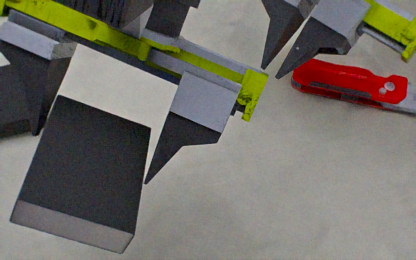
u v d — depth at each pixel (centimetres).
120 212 32.3
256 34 58.6
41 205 30.1
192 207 48.7
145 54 30.9
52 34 33.4
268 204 48.7
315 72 53.4
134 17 23.9
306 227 47.6
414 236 47.0
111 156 35.2
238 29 59.0
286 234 47.3
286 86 55.1
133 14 23.5
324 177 49.9
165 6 30.8
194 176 50.3
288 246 46.7
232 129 52.7
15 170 51.0
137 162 35.9
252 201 48.9
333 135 52.2
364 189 49.3
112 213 32.0
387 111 53.4
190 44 32.4
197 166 50.8
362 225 47.6
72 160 33.4
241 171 50.4
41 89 33.9
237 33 58.7
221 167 50.7
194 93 31.9
